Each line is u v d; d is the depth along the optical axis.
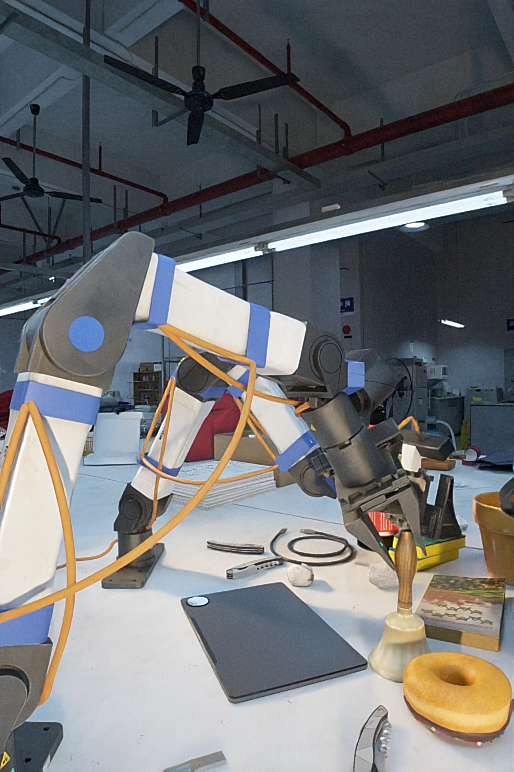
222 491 1.314
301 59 5.293
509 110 5.002
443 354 10.746
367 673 0.535
